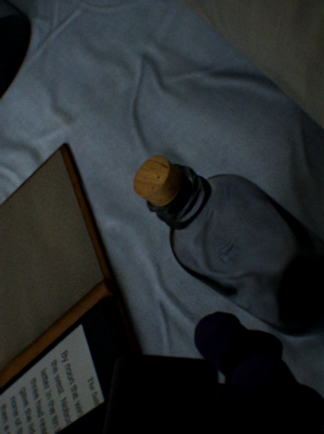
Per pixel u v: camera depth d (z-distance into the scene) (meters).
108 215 0.450
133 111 0.478
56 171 0.497
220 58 0.447
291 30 0.288
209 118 0.430
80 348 0.398
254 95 0.415
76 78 0.538
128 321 0.398
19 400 0.410
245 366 0.182
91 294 0.409
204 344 0.196
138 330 0.394
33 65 0.585
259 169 0.390
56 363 0.405
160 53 0.487
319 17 0.277
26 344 0.440
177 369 0.112
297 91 0.293
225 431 0.155
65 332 0.411
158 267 0.405
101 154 0.480
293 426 0.151
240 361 0.185
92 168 0.480
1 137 0.569
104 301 0.403
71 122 0.517
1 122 0.579
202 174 0.414
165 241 0.410
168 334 0.380
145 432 0.100
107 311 0.399
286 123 0.392
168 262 0.402
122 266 0.423
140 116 0.472
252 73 0.424
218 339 0.193
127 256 0.424
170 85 0.466
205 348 0.196
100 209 0.457
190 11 0.486
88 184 0.476
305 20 0.282
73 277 0.439
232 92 0.428
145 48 0.499
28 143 0.541
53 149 0.518
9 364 0.427
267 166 0.387
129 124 0.475
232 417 0.155
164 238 0.411
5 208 0.516
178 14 0.493
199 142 0.427
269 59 0.307
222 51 0.449
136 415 0.103
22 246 0.484
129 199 0.444
